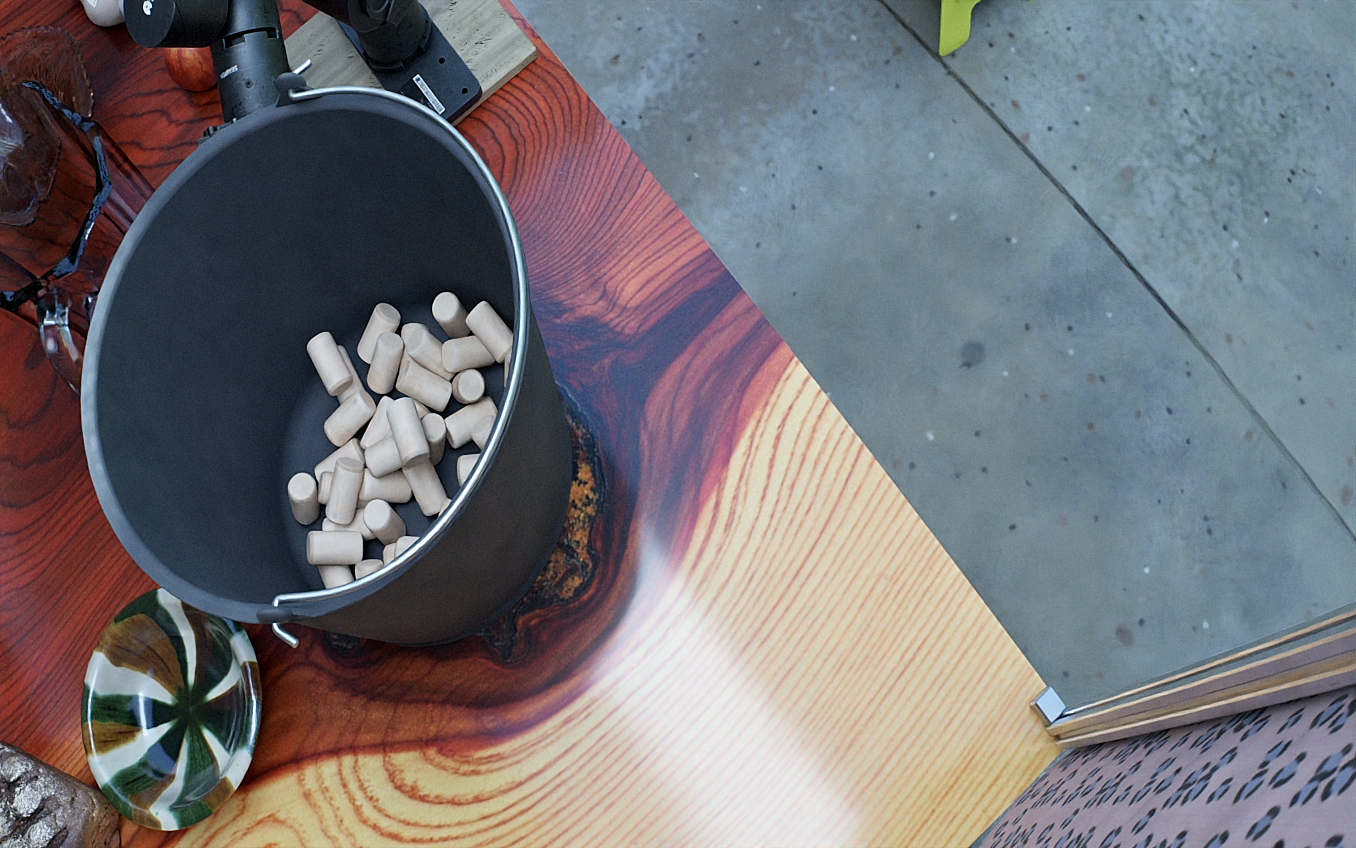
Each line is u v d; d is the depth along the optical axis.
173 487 0.679
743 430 0.835
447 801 0.784
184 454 0.709
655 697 0.787
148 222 0.641
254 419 0.808
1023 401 1.641
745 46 1.873
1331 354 1.596
